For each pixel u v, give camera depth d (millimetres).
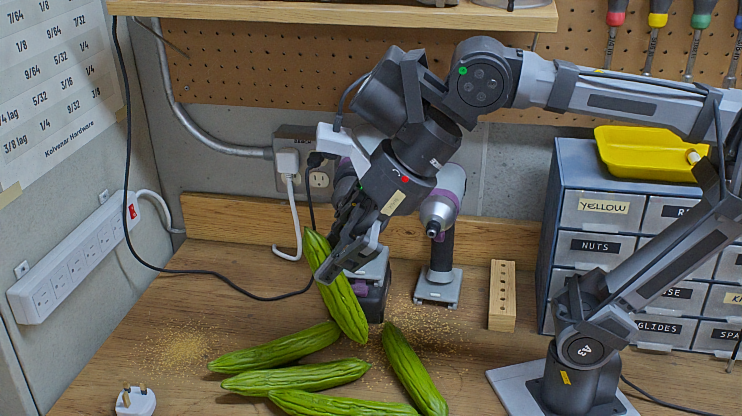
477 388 853
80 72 899
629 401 832
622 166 802
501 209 1056
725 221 641
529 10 739
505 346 921
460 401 834
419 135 638
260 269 1089
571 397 776
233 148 1070
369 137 914
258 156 1066
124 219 976
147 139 1091
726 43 846
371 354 909
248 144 1081
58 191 874
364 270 972
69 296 917
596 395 797
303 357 905
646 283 690
